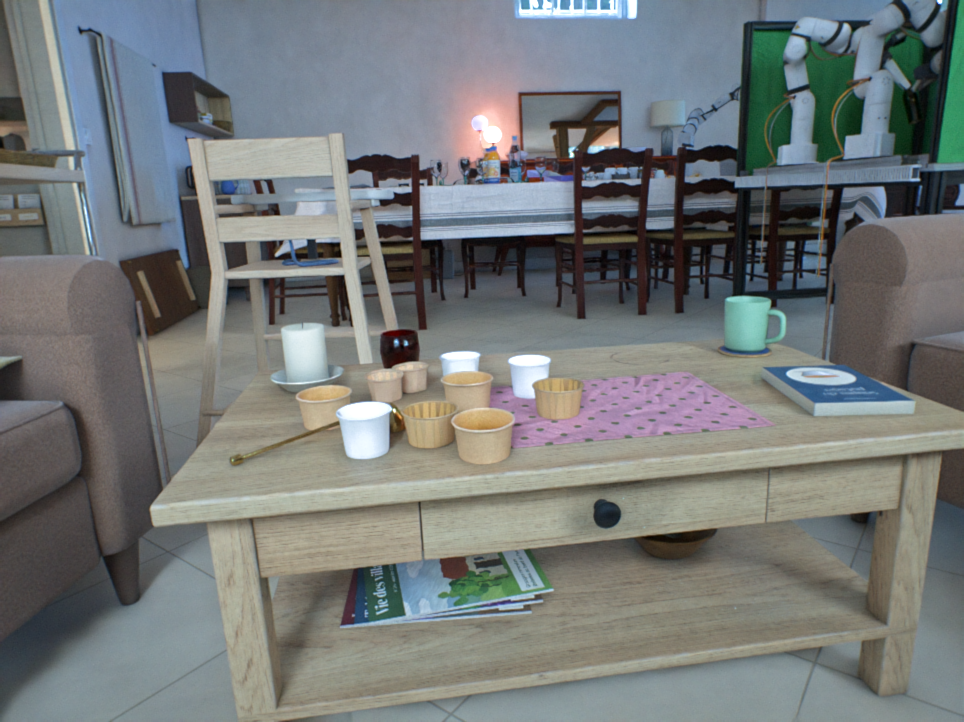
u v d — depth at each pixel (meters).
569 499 0.792
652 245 6.659
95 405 1.058
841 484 0.846
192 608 1.201
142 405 1.163
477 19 5.919
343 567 0.772
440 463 0.754
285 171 1.596
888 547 0.892
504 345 3.223
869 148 2.199
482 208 3.763
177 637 1.121
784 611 0.944
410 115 6.030
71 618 1.184
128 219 3.792
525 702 0.949
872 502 0.860
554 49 6.075
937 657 1.008
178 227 4.725
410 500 0.713
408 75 5.947
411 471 0.734
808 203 4.044
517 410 0.925
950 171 1.912
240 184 4.970
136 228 3.963
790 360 1.142
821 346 2.969
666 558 1.081
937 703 0.919
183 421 2.255
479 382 0.970
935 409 0.871
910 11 2.134
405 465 0.752
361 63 5.867
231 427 0.903
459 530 0.781
